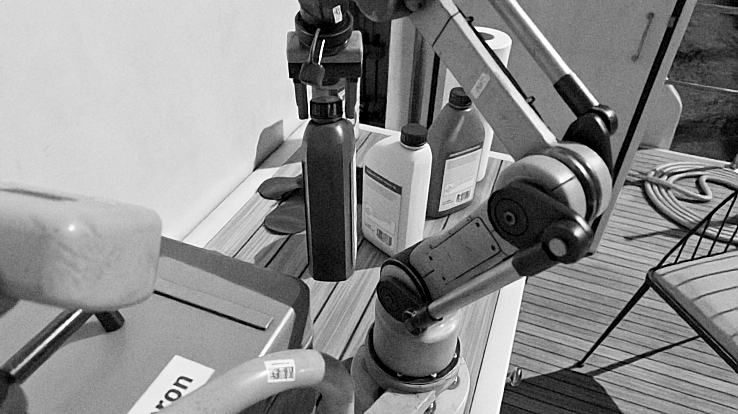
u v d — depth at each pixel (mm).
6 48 522
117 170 705
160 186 798
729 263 1472
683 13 1607
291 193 956
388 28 3065
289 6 1034
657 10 1624
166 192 815
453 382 605
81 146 639
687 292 1393
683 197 2583
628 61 1738
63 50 583
